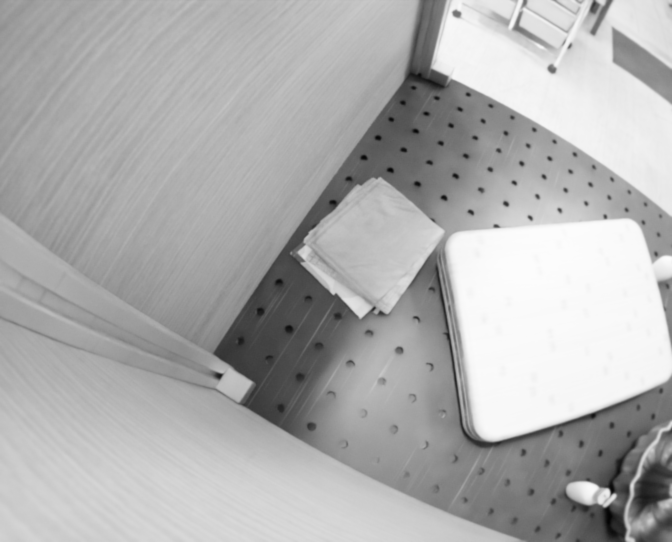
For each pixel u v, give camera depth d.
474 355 0.523
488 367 0.517
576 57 1.938
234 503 0.147
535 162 0.720
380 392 0.577
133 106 0.221
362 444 0.550
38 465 0.073
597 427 0.545
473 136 0.741
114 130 0.217
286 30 0.323
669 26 2.346
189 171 0.318
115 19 0.166
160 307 0.384
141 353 0.306
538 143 0.738
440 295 0.628
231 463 0.212
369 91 0.626
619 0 2.362
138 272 0.321
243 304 0.614
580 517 0.489
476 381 0.511
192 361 0.422
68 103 0.172
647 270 0.566
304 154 0.528
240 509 0.144
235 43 0.274
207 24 0.235
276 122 0.410
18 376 0.113
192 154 0.310
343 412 0.567
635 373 0.505
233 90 0.310
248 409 0.559
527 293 0.553
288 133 0.450
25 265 0.154
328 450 0.547
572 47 1.974
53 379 0.140
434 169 0.708
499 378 0.511
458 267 0.566
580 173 0.716
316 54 0.400
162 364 0.352
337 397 0.574
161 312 0.391
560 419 0.488
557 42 1.714
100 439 0.122
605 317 0.539
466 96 0.774
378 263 0.627
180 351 0.378
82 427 0.119
